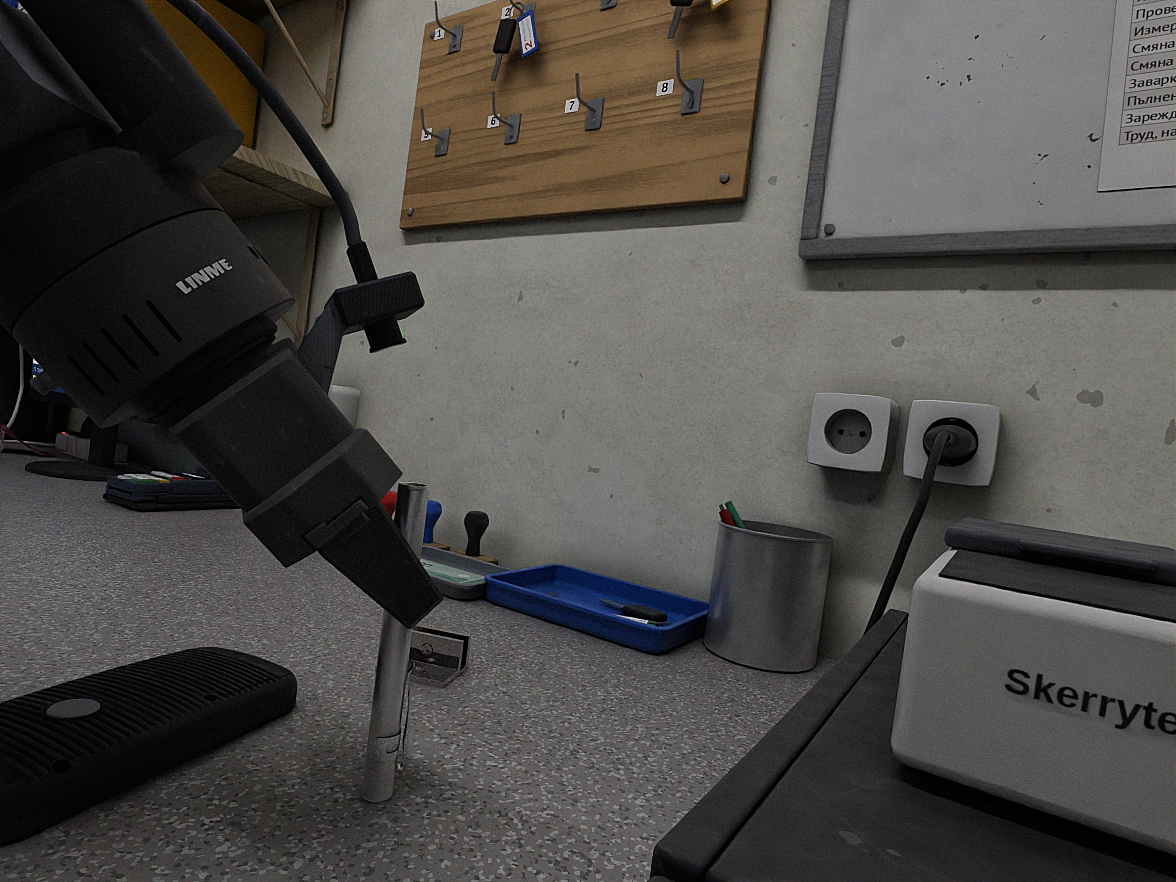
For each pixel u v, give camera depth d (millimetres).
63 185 210
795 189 663
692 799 338
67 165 214
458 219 895
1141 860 155
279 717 368
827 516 630
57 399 1181
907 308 602
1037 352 546
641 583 733
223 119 239
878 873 138
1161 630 152
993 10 563
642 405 744
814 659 576
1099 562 226
